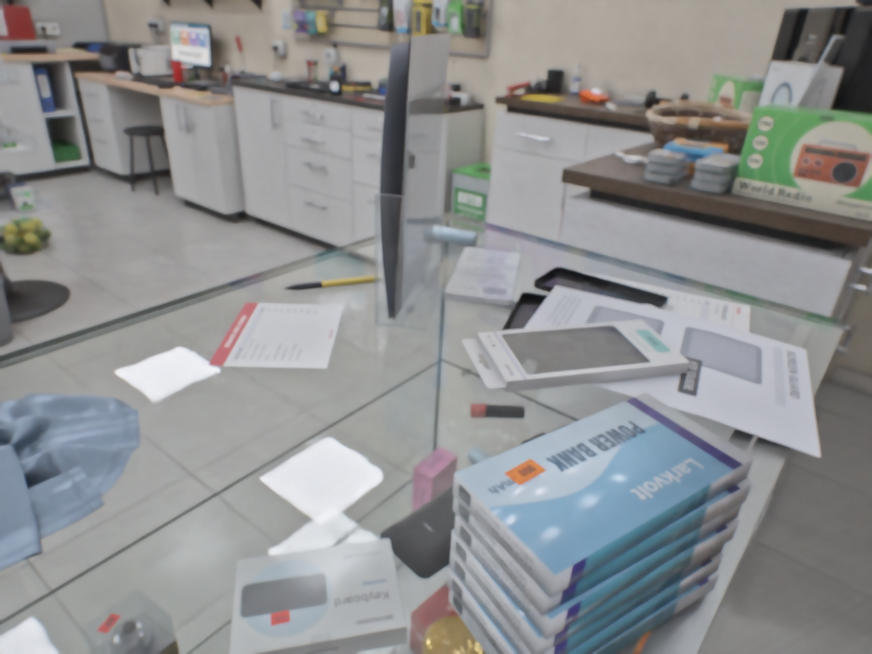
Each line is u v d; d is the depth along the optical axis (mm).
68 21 5025
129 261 3358
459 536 342
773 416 569
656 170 1272
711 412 562
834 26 1629
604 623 327
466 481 319
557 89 2784
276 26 3931
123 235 3720
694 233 1237
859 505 1872
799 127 1115
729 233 1204
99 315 2766
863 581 1612
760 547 1701
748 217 1159
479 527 319
